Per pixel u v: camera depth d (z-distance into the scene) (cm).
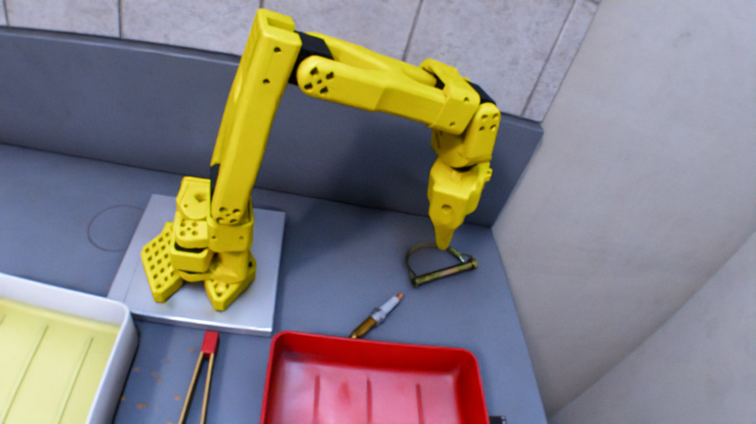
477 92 31.1
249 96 23.8
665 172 54.1
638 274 69.5
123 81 40.6
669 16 39.4
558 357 87.9
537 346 83.7
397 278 45.9
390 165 49.5
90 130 44.2
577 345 85.0
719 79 44.3
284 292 40.7
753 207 59.7
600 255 65.2
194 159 47.8
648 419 79.7
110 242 39.0
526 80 44.4
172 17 38.2
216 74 41.0
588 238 62.4
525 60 42.9
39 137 44.2
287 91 42.8
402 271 46.9
